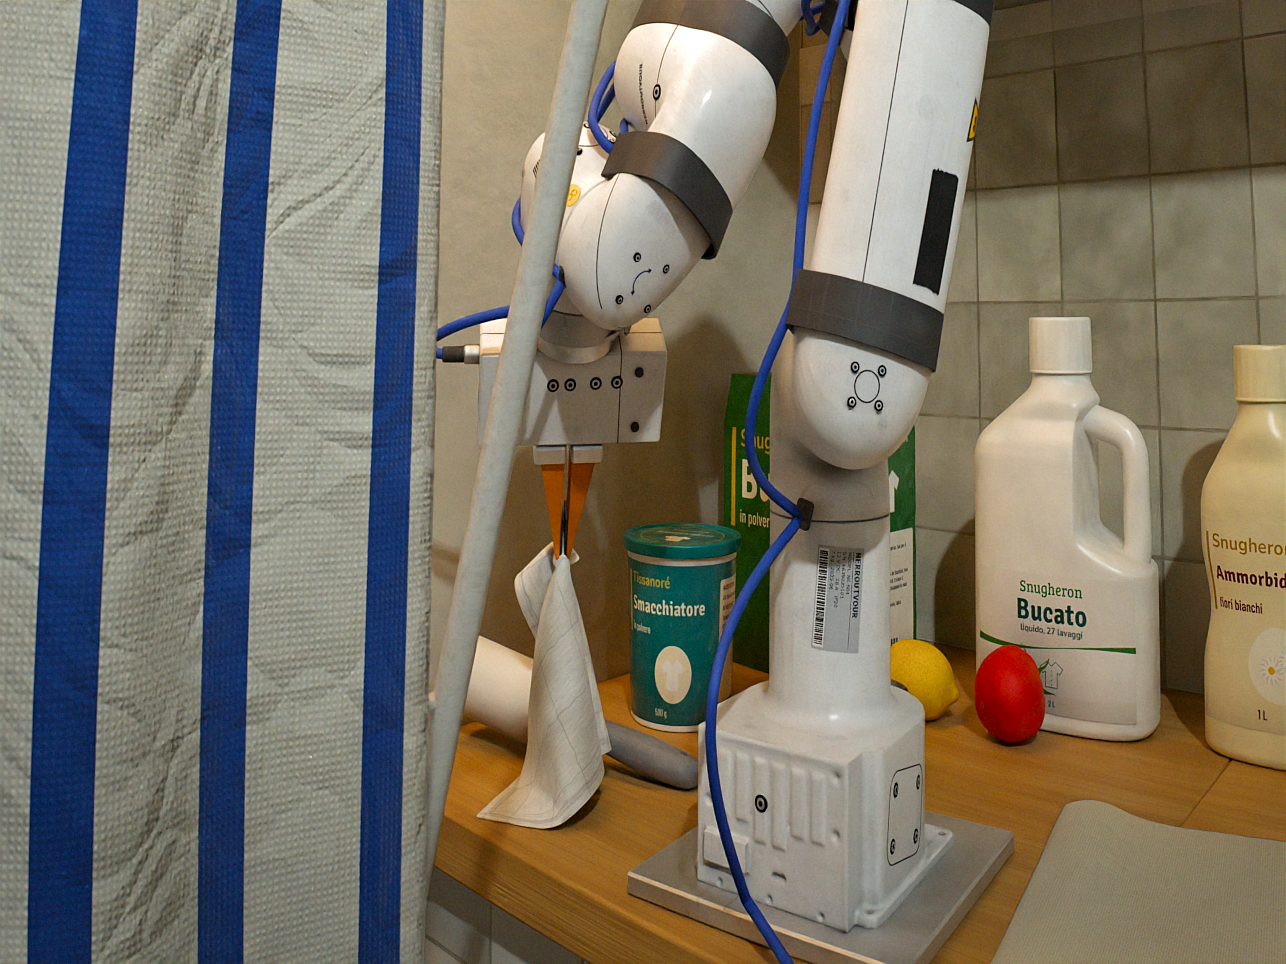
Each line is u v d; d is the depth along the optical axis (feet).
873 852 1.909
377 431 1.038
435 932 2.514
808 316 1.899
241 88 0.988
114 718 0.804
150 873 0.820
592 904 2.047
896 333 1.856
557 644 2.468
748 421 1.945
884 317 1.857
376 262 1.053
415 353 1.082
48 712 0.771
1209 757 2.675
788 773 1.949
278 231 1.004
